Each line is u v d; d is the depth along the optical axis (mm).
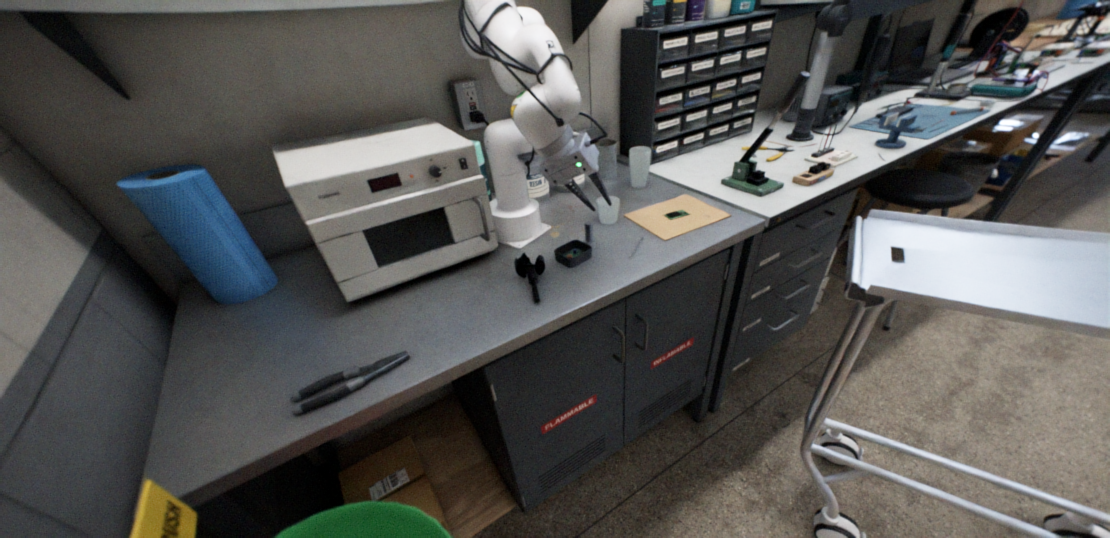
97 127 820
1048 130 2272
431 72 1063
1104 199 2766
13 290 608
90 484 569
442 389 1610
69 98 790
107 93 807
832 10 1288
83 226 829
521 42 687
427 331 786
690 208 1122
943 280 800
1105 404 1603
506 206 998
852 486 1388
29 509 490
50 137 800
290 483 1180
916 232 942
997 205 2519
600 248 991
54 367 602
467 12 762
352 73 977
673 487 1413
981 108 1569
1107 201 2744
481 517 1194
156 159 877
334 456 1406
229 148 925
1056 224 2577
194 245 815
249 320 851
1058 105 4089
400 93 1048
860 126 1560
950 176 1811
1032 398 1630
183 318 871
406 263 863
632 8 1284
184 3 668
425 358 728
